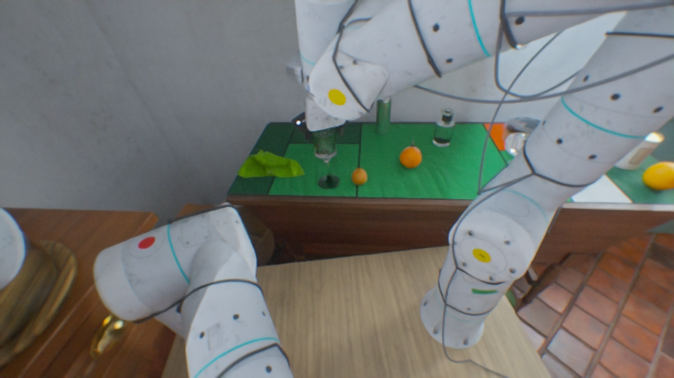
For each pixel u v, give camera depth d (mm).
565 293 1378
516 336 666
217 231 413
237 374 278
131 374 641
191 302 341
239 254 411
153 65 1143
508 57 1019
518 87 1092
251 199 828
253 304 350
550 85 1077
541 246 991
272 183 878
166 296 394
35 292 489
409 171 894
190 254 395
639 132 298
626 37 269
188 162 1503
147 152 1299
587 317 1288
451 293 553
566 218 826
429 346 657
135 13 1012
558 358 1170
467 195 799
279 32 1020
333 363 639
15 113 812
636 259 1502
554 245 977
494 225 391
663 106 273
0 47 776
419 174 880
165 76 1172
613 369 1133
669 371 1119
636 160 825
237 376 276
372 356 647
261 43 1051
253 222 1647
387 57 323
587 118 313
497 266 411
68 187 959
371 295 759
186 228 410
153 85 1205
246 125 1311
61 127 934
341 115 416
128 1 987
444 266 569
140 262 376
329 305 742
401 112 1204
